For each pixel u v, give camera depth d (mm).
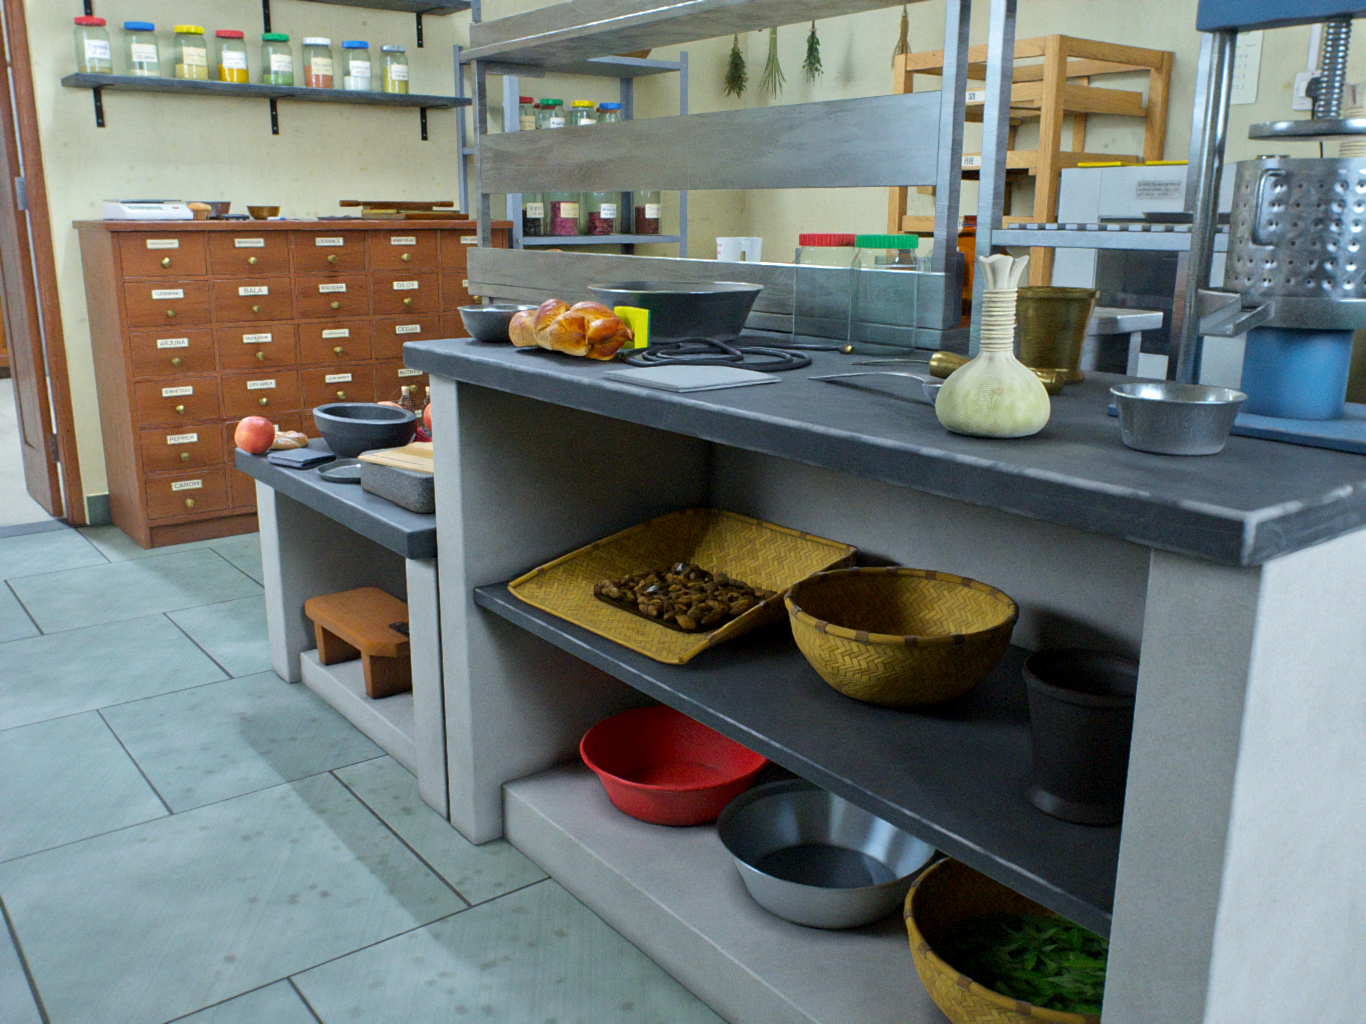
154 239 3490
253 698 2550
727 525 1969
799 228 5089
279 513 2532
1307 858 974
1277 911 958
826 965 1490
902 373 1255
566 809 1876
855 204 4814
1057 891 1034
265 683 2631
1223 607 858
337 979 1619
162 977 1622
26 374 4031
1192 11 3608
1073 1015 1191
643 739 2023
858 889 1499
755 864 1712
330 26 4086
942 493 1000
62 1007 1560
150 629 2966
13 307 4042
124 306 3477
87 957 1664
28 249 3806
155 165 3838
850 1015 1397
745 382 1365
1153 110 3703
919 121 1708
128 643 2870
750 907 1614
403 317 4011
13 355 4189
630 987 1607
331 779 2189
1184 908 919
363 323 3930
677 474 2060
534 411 1860
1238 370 3086
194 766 2238
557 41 2372
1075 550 1522
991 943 1427
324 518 2595
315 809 2079
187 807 2085
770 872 1692
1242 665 853
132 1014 1547
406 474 2005
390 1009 1559
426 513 1996
